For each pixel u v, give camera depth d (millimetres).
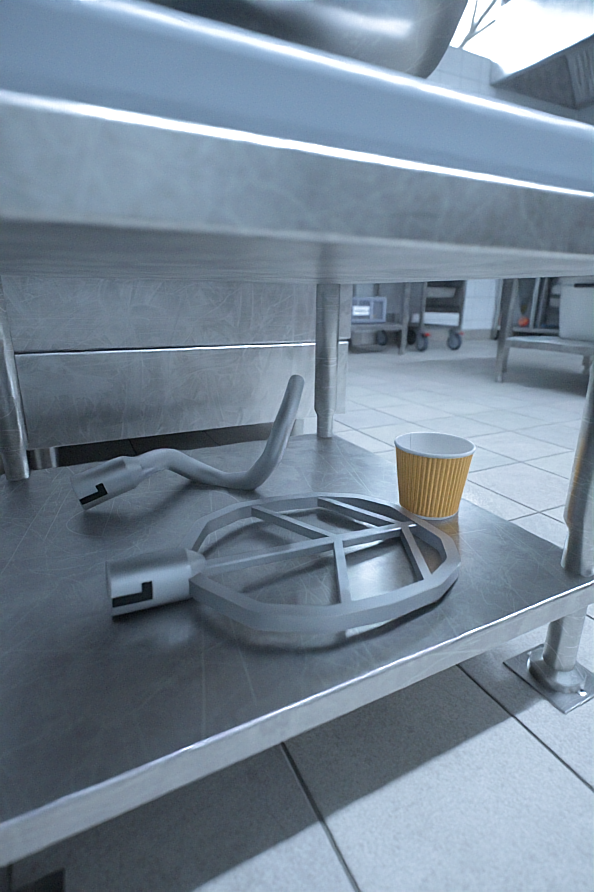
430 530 469
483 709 430
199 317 891
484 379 2205
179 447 1166
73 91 198
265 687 296
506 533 495
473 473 1013
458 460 492
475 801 351
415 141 274
